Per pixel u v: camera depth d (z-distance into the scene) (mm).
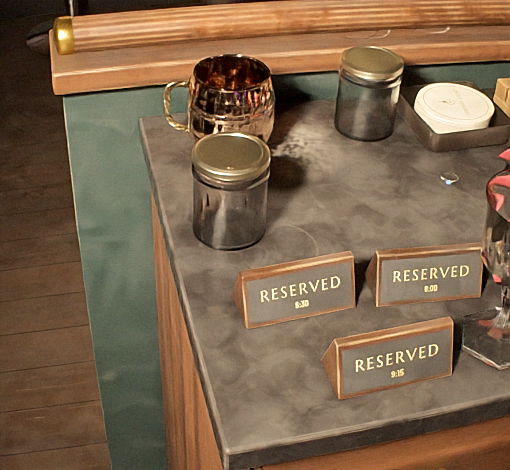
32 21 3249
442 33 1070
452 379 679
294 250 802
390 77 908
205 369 679
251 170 744
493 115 996
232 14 1001
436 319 670
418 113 975
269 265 783
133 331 1258
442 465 739
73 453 1654
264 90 860
